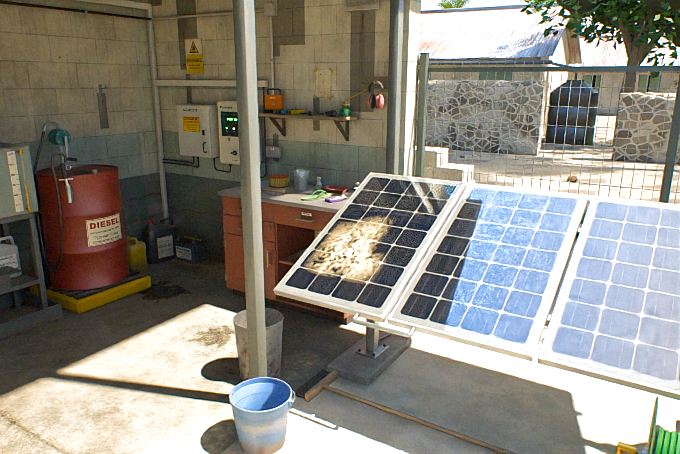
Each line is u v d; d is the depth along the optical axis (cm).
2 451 252.7
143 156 510.6
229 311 406.7
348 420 277.2
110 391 301.8
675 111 310.9
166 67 497.3
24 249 427.9
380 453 252.8
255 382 266.9
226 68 459.7
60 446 256.4
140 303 420.5
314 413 282.8
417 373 322.0
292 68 424.1
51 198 393.1
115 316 397.2
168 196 535.3
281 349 318.1
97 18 452.0
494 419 278.6
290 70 425.5
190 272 488.5
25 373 319.7
